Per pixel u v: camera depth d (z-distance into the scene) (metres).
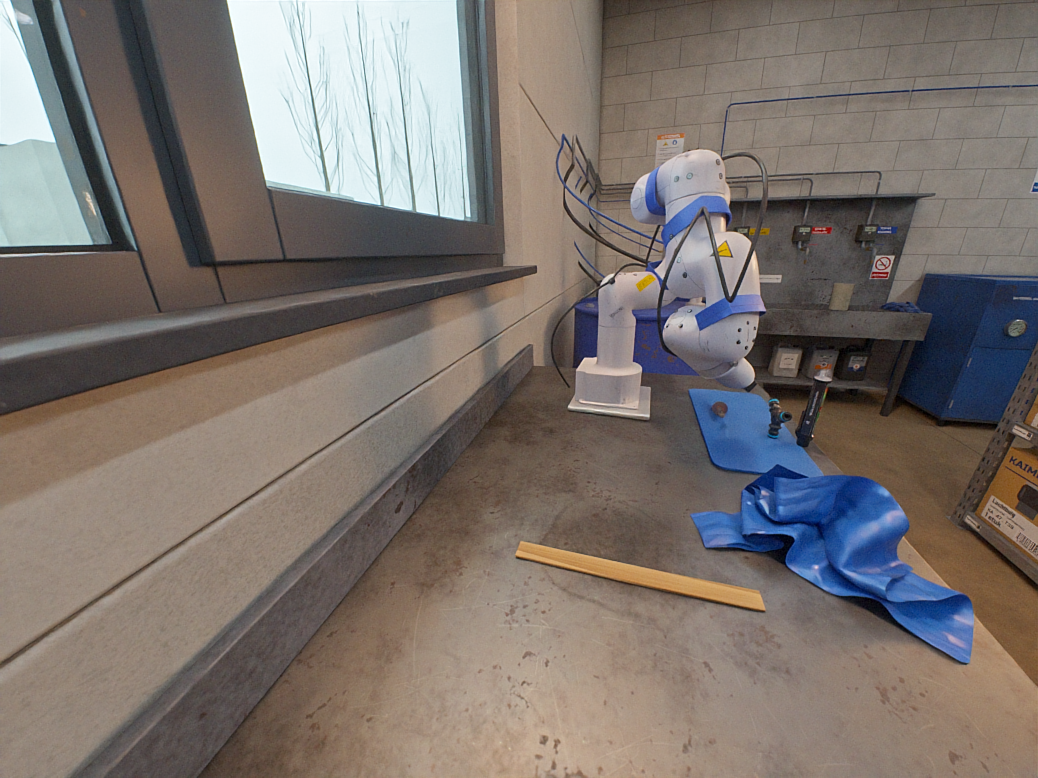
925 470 1.907
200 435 0.238
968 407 2.255
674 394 0.835
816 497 0.387
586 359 0.838
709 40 2.434
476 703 0.264
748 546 0.397
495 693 0.270
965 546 1.397
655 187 0.514
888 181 2.427
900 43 2.153
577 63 1.610
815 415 0.561
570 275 1.842
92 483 0.185
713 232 0.426
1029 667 0.954
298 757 0.232
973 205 2.329
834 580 0.348
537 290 1.163
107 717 0.192
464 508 0.477
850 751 0.224
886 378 2.866
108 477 0.192
